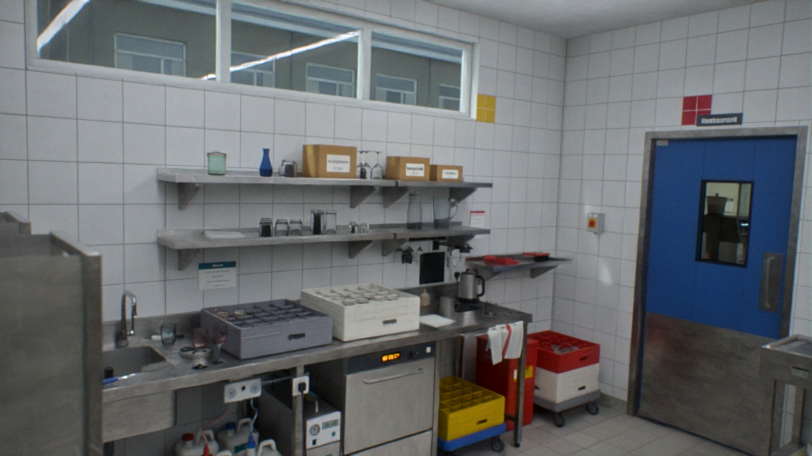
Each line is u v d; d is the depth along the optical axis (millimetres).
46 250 1381
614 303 4681
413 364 3334
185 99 3126
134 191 3013
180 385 2534
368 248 3920
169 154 3101
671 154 4346
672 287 4366
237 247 3370
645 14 4178
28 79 2700
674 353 4366
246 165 3360
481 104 4429
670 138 4334
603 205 4735
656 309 4467
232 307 3239
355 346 3069
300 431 2949
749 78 3869
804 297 3657
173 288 3173
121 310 2941
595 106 4769
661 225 4419
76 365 1088
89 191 2889
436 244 4269
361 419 3146
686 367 4299
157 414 2594
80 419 1100
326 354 2965
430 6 4058
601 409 4707
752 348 3947
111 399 2371
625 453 3964
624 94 4567
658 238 4440
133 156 2996
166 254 3136
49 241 1383
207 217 3251
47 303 1051
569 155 4976
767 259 3862
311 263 3670
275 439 3236
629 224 4562
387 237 3633
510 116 4629
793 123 3679
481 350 4379
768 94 3784
